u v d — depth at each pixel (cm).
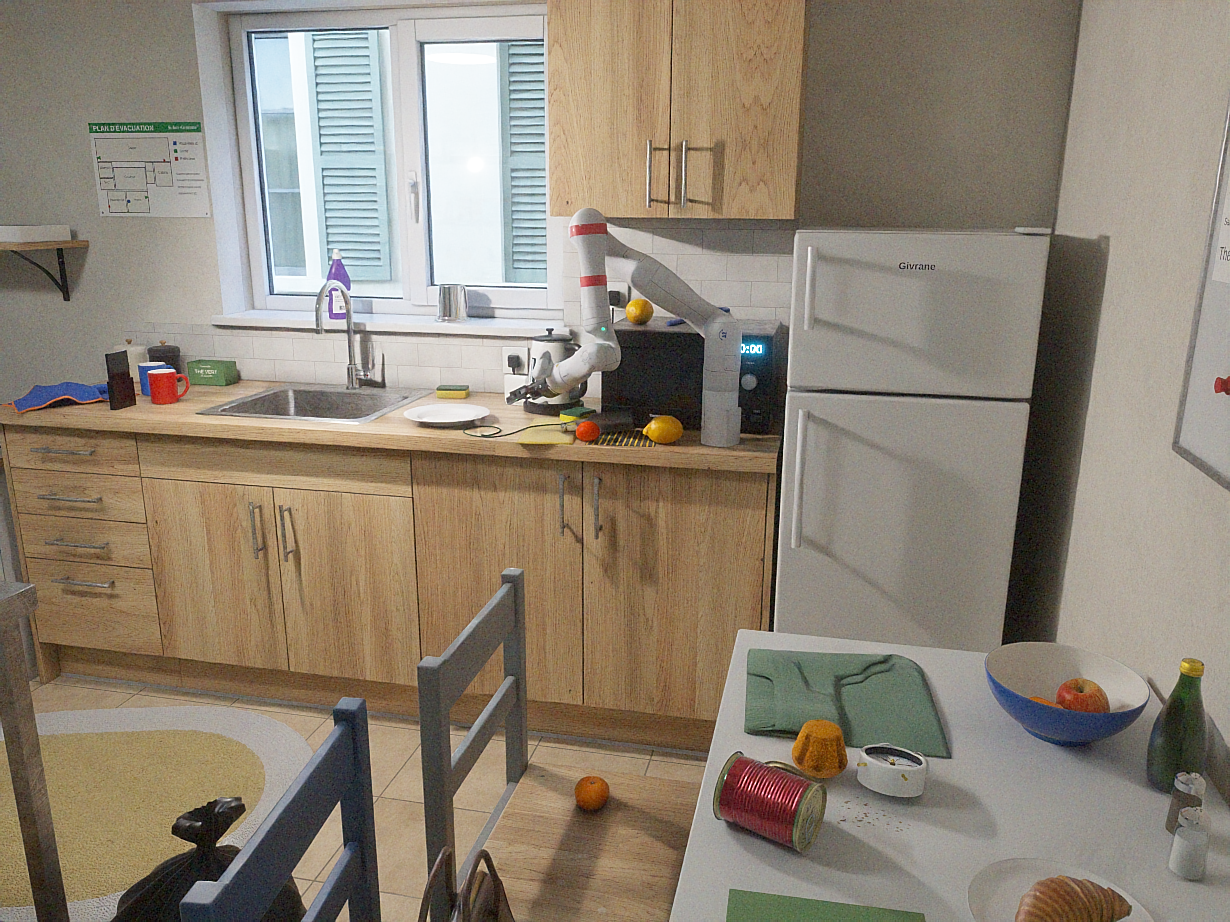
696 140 247.5
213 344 328.0
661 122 248.2
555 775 181.1
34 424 277.3
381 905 212.1
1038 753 140.7
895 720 148.0
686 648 256.2
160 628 292.0
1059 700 145.0
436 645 272.4
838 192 273.8
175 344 331.1
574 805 172.1
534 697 269.9
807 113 270.2
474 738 156.7
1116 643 185.7
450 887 118.8
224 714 287.9
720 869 115.6
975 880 111.3
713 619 252.4
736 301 287.0
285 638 282.8
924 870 115.7
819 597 239.4
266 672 295.4
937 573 231.5
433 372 313.5
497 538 259.7
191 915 91.1
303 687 293.8
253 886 100.4
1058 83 255.3
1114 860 117.8
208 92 310.1
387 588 271.0
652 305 292.7
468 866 159.8
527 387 251.2
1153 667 164.9
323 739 277.3
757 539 244.2
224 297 325.0
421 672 138.0
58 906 172.0
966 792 131.2
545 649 265.3
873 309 219.1
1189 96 165.3
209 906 90.7
